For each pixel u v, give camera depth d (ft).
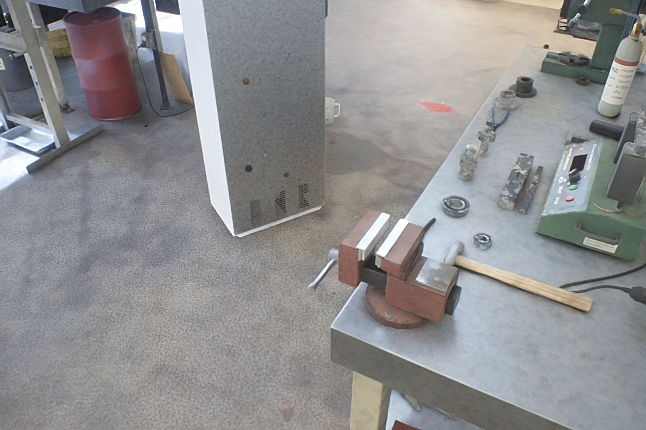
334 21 17.293
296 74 7.523
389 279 3.377
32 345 6.986
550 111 5.906
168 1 10.973
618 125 5.482
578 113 5.871
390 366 3.416
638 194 4.040
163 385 6.515
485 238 4.142
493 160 5.095
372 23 17.131
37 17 10.991
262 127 7.723
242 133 7.605
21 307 7.519
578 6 6.194
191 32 7.082
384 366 3.448
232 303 7.591
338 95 12.916
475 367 3.233
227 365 6.753
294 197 8.801
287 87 7.566
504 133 5.510
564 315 3.555
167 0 10.971
